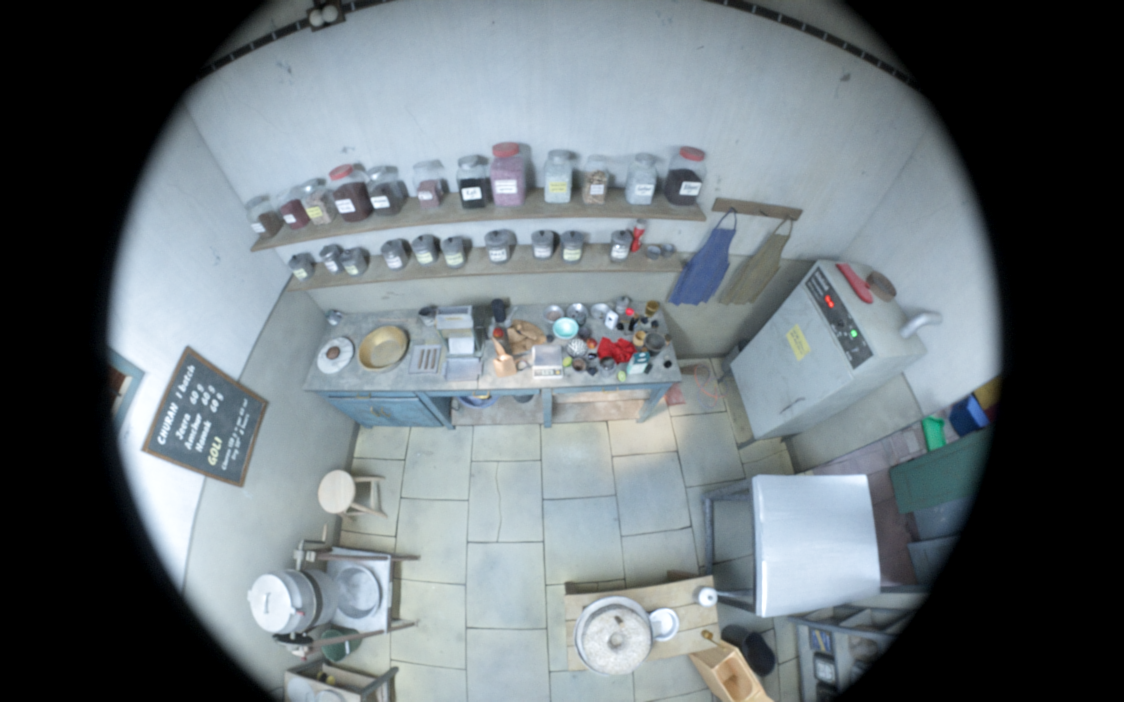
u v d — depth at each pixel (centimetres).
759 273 179.4
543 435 243.0
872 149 105.7
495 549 195.3
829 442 184.2
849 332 124.8
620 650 106.9
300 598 93.9
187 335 92.3
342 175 105.1
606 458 232.7
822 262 141.1
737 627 150.9
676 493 216.5
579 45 87.0
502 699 137.5
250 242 128.9
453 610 170.6
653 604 133.4
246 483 118.8
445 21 76.3
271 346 148.7
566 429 245.9
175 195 78.0
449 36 81.0
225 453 107.9
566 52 89.1
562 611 172.7
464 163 109.2
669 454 233.6
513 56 89.5
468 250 162.1
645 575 184.9
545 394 189.8
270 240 122.0
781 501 140.0
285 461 151.6
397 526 200.7
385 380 174.4
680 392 263.5
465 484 220.4
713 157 123.4
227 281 115.4
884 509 190.6
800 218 148.6
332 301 192.0
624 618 114.2
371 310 203.4
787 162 121.2
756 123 107.5
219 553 90.4
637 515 208.5
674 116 108.9
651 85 98.8
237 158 99.2
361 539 192.4
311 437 179.2
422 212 126.2
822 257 173.1
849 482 141.4
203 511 88.5
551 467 228.9
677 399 259.8
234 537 102.3
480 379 175.8
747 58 85.2
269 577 92.4
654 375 177.8
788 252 171.1
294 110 90.6
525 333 189.7
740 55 84.7
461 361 182.1
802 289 157.5
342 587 147.2
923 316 101.5
